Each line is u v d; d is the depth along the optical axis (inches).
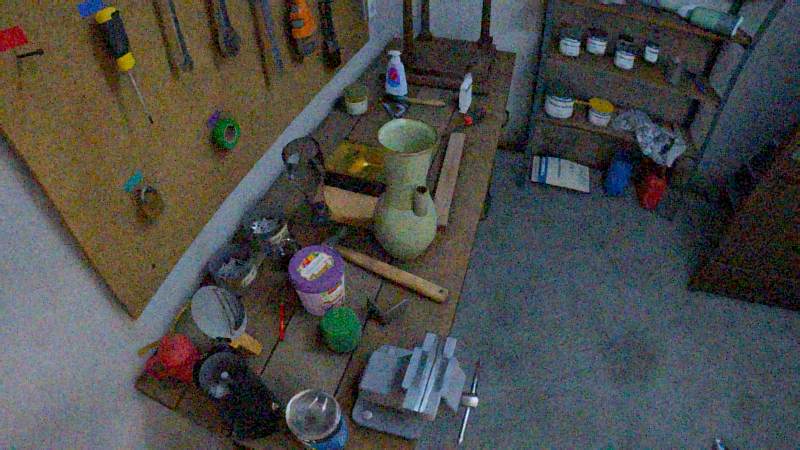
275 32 38.23
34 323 20.45
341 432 25.56
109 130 22.82
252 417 25.06
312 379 31.04
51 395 21.96
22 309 19.60
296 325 34.46
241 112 36.55
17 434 20.15
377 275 37.87
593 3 63.08
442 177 45.54
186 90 28.99
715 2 63.21
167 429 34.79
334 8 48.44
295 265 33.25
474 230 41.21
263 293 36.78
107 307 26.68
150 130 26.46
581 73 85.57
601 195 94.03
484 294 76.55
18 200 18.53
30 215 19.41
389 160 31.29
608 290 75.34
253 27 34.70
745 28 64.16
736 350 62.59
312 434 23.89
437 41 72.03
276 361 32.13
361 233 41.47
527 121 99.00
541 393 62.38
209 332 24.41
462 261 38.60
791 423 53.18
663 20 60.16
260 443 27.33
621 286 75.73
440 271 37.91
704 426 53.95
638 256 80.64
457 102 58.80
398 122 32.68
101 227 23.76
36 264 20.23
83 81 19.83
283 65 41.26
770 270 62.84
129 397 29.54
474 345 69.41
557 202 92.76
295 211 44.06
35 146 17.82
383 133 32.03
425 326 34.05
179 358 28.62
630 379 62.07
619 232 85.62
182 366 28.90
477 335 70.72
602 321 70.71
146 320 31.15
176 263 32.11
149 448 32.17
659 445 53.09
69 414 23.42
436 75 64.04
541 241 84.86
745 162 79.63
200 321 24.26
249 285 36.55
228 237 41.20
